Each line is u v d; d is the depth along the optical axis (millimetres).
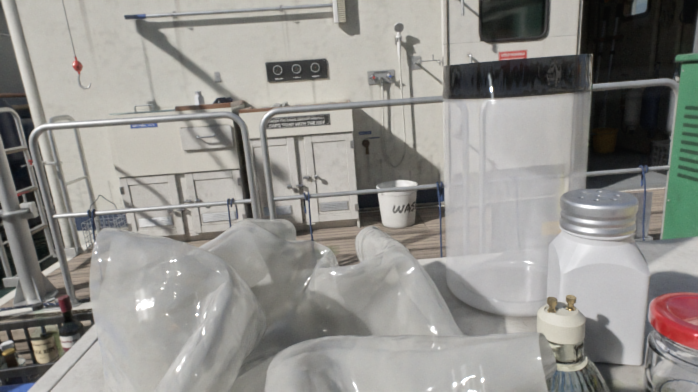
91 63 3070
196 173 2864
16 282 2478
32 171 2731
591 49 5512
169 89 3138
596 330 260
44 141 3163
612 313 256
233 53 3103
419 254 2531
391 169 3367
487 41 3006
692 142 1571
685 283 353
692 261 390
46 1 2963
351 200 2993
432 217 3172
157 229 2942
